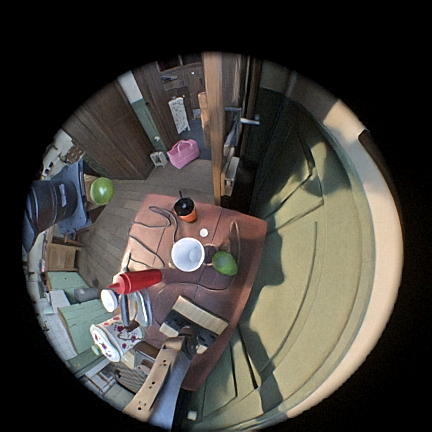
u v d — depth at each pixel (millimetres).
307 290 154
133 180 1350
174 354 143
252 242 357
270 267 344
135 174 1176
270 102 325
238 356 248
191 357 172
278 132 450
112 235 1223
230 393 128
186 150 1109
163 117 687
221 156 204
